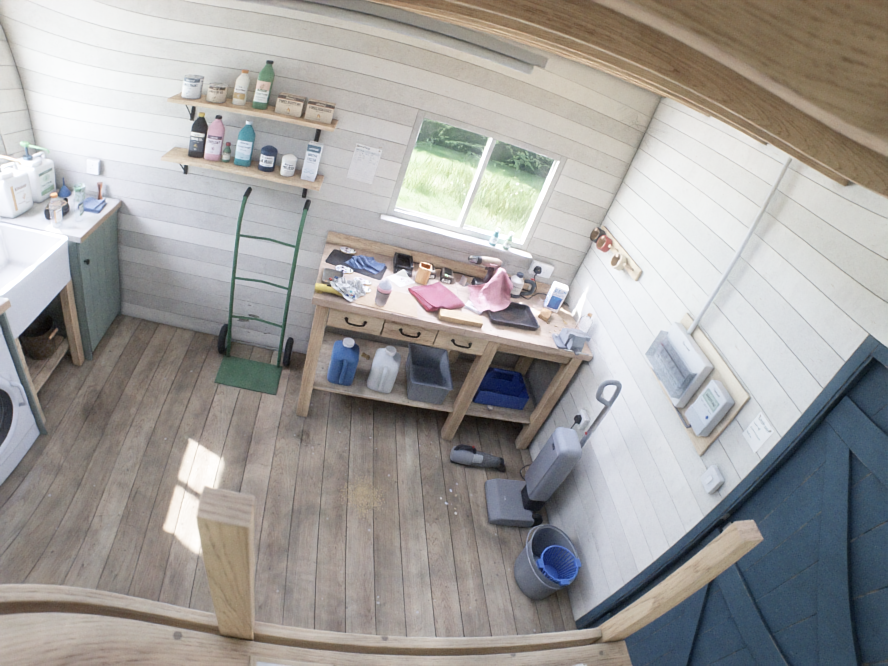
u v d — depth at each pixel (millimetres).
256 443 2566
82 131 2158
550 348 2662
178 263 2772
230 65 2120
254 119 2323
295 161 2378
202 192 2524
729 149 1871
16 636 406
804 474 1304
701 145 2069
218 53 2068
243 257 2810
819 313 1334
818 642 1102
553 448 2466
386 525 2432
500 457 3002
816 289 1358
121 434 2230
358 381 2902
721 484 1612
